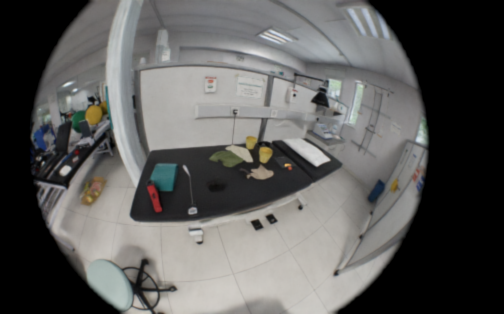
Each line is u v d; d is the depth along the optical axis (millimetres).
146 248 660
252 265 682
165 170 679
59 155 591
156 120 950
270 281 511
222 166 859
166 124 999
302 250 744
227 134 1239
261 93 1121
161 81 810
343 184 1572
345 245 592
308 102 1364
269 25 1269
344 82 1745
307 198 1396
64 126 789
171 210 493
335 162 967
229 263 703
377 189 903
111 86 473
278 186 706
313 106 1427
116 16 208
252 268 654
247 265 684
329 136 1358
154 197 489
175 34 1606
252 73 1003
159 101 884
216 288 468
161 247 727
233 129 1146
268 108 1178
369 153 1351
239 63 2547
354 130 1745
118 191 1133
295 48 1949
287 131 1478
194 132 1122
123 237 648
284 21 1021
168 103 920
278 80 1104
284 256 728
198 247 820
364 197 1151
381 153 1048
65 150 765
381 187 818
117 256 431
